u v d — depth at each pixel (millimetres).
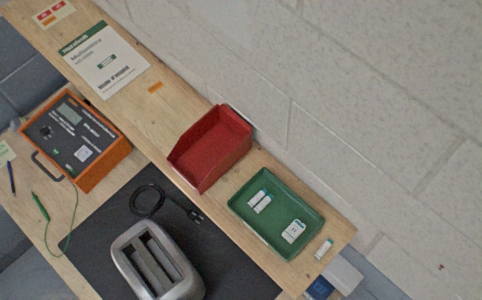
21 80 1683
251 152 1077
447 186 634
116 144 1539
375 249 1005
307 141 878
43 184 1608
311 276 953
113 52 1210
